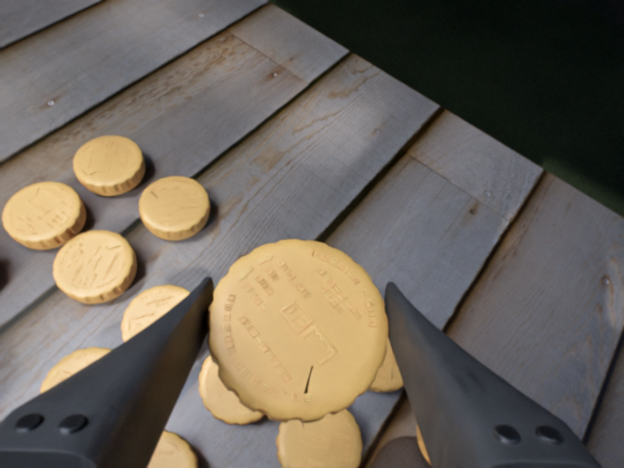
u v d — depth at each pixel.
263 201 0.435
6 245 0.379
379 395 0.354
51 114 0.457
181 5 0.576
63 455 0.073
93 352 0.319
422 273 0.417
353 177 0.465
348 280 0.153
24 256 0.376
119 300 0.367
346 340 0.143
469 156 0.503
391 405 0.351
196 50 0.536
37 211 0.370
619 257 0.456
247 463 0.318
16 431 0.076
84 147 0.410
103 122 0.461
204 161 0.451
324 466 0.300
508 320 0.403
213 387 0.317
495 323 0.400
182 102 0.489
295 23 0.587
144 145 0.452
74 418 0.079
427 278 0.415
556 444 0.077
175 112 0.480
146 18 0.554
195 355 0.134
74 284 0.342
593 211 0.484
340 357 0.140
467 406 0.088
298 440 0.306
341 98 0.525
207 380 0.318
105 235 0.367
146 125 0.466
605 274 0.443
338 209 0.442
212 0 0.590
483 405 0.087
